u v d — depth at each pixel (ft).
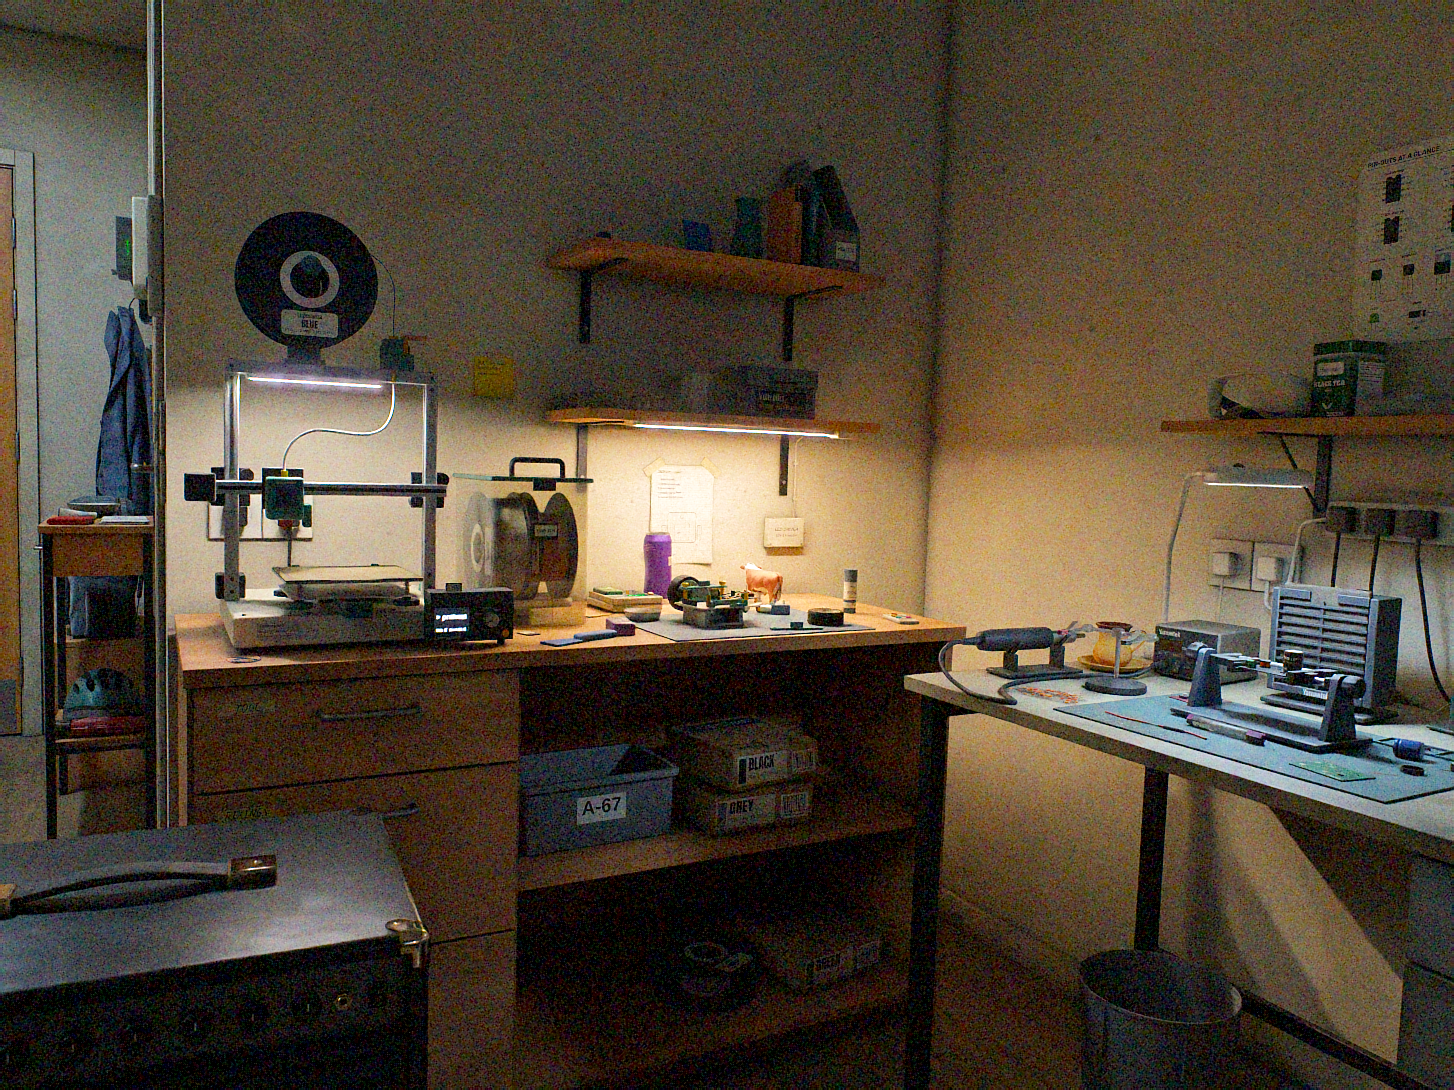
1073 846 7.233
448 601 5.160
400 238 6.472
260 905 3.409
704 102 7.345
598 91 6.983
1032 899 7.574
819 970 6.636
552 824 5.817
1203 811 6.337
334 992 3.228
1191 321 6.386
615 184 7.090
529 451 6.959
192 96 5.893
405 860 5.037
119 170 12.751
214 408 6.069
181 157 5.892
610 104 7.029
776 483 7.863
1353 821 3.493
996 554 7.871
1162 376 6.571
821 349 7.953
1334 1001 5.642
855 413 8.144
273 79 6.076
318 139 6.212
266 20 6.035
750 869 7.887
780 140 7.648
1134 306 6.754
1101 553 7.002
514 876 5.300
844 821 6.519
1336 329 5.606
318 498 6.371
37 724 12.772
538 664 5.229
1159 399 6.592
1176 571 6.491
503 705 5.202
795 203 7.113
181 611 6.073
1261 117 5.975
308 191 6.209
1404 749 4.134
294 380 5.403
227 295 6.054
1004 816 7.817
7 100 12.182
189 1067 3.061
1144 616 6.703
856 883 7.416
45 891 3.342
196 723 4.566
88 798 10.576
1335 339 5.612
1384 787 3.741
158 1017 3.031
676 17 7.198
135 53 12.732
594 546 7.227
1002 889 7.841
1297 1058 5.827
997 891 7.888
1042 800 7.482
